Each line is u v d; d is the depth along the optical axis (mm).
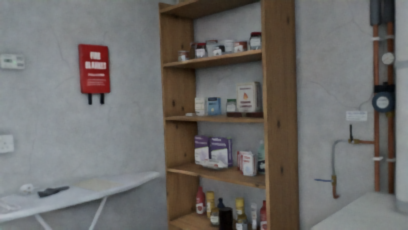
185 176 2418
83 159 2059
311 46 1847
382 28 1592
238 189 2272
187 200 2435
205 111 2319
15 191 1791
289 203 1879
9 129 1770
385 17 1517
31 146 1847
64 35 1968
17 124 1797
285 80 1833
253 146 2158
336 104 1769
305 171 1918
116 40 2215
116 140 2221
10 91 1770
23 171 1818
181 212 2395
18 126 1801
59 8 1947
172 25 2315
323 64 1805
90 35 2085
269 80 1723
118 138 2231
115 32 2209
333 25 1754
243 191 2243
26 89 1826
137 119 2338
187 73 2420
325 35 1789
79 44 2008
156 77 2449
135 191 2334
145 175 2095
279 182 1802
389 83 1532
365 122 1675
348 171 1749
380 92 1468
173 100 2330
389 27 1518
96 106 2116
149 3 2401
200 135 2376
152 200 2436
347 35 1707
